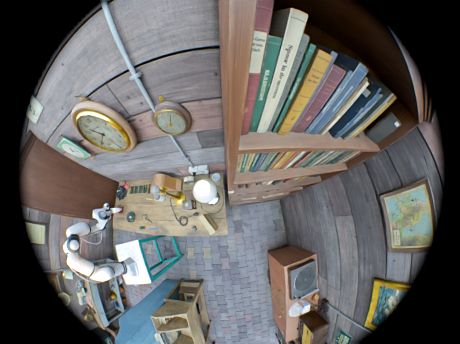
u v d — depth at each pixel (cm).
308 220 98.4
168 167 81.1
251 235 149.4
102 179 72.0
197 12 9.1
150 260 121.0
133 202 87.0
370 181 36.0
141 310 37.2
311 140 23.3
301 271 65.4
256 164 39.8
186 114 37.4
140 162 66.8
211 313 88.6
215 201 90.2
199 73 25.3
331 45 12.5
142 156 60.5
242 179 45.8
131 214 81.1
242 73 7.7
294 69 10.4
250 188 72.7
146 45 12.9
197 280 115.9
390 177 22.7
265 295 104.8
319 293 54.4
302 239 105.4
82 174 47.8
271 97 14.9
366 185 38.8
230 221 158.3
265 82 12.6
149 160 66.7
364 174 40.3
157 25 9.3
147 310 40.4
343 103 14.0
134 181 96.8
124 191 90.3
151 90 26.0
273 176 46.7
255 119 19.7
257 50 7.9
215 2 7.3
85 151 32.8
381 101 9.0
